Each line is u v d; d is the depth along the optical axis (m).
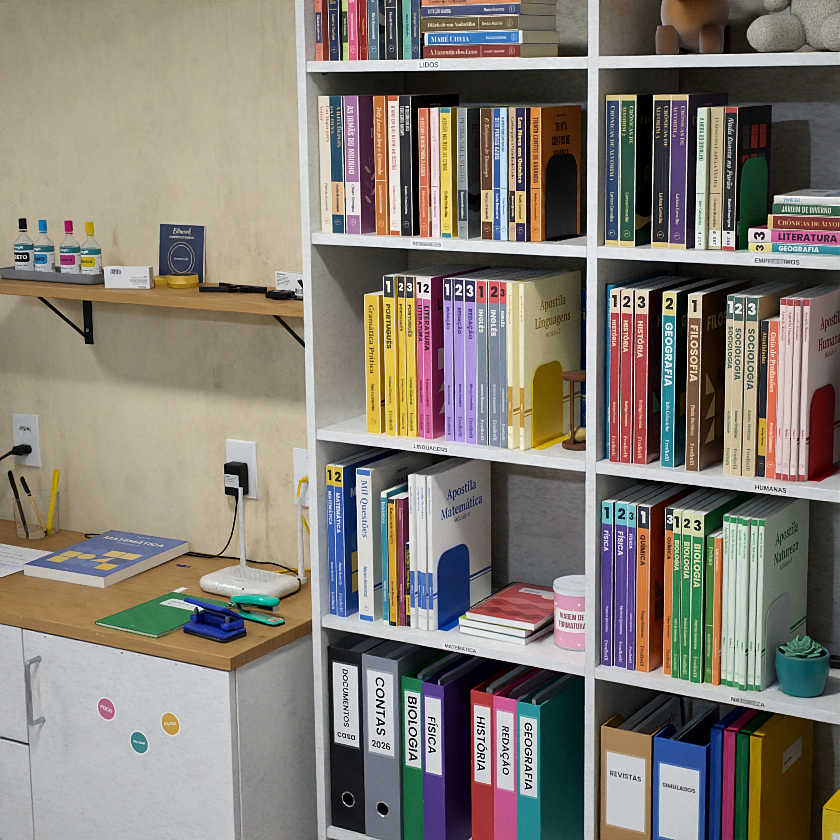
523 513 3.200
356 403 3.134
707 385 2.678
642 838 2.846
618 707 2.918
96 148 3.612
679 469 2.698
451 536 3.036
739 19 2.820
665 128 2.619
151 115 3.520
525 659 2.889
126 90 3.542
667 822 2.815
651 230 2.661
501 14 2.728
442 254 3.194
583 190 3.020
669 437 2.704
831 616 2.918
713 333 2.679
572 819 3.049
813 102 2.780
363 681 3.086
